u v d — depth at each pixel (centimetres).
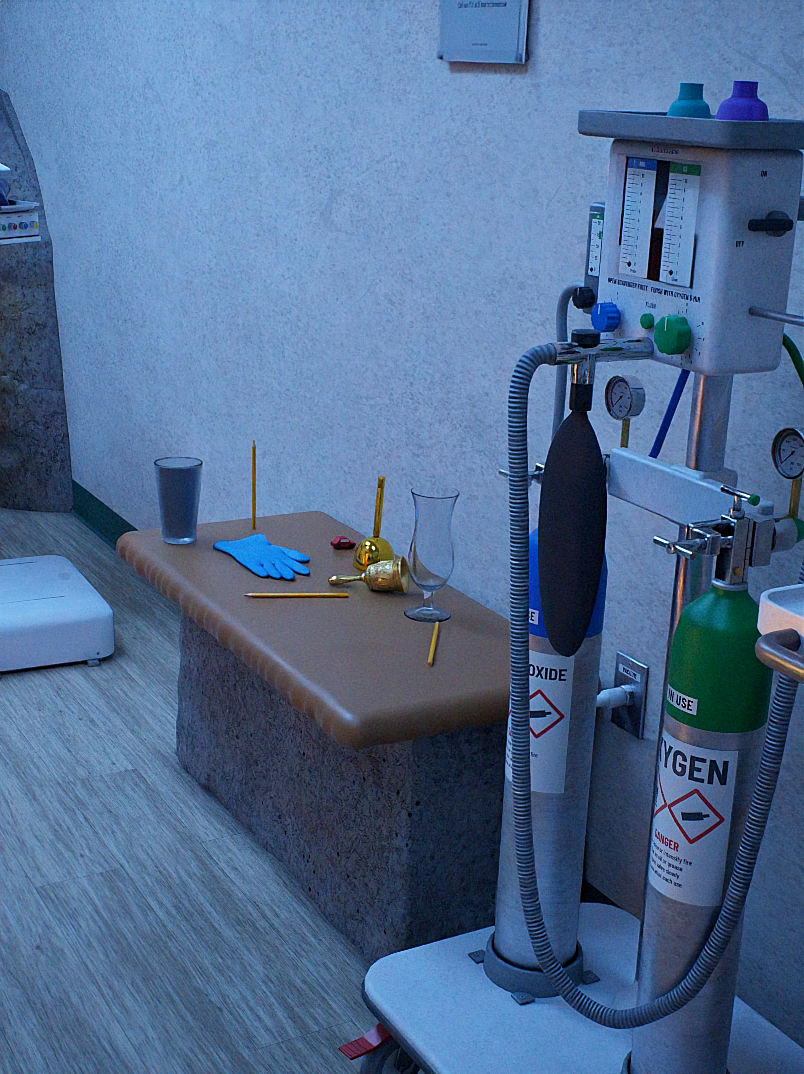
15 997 223.8
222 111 332.9
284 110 306.3
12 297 453.0
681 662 162.9
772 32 186.6
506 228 241.6
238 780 276.2
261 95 314.8
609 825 235.3
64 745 305.8
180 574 264.8
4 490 461.7
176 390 376.4
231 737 277.1
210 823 276.9
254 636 237.8
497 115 240.3
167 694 332.4
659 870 170.4
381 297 279.8
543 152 230.7
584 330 162.3
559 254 230.0
